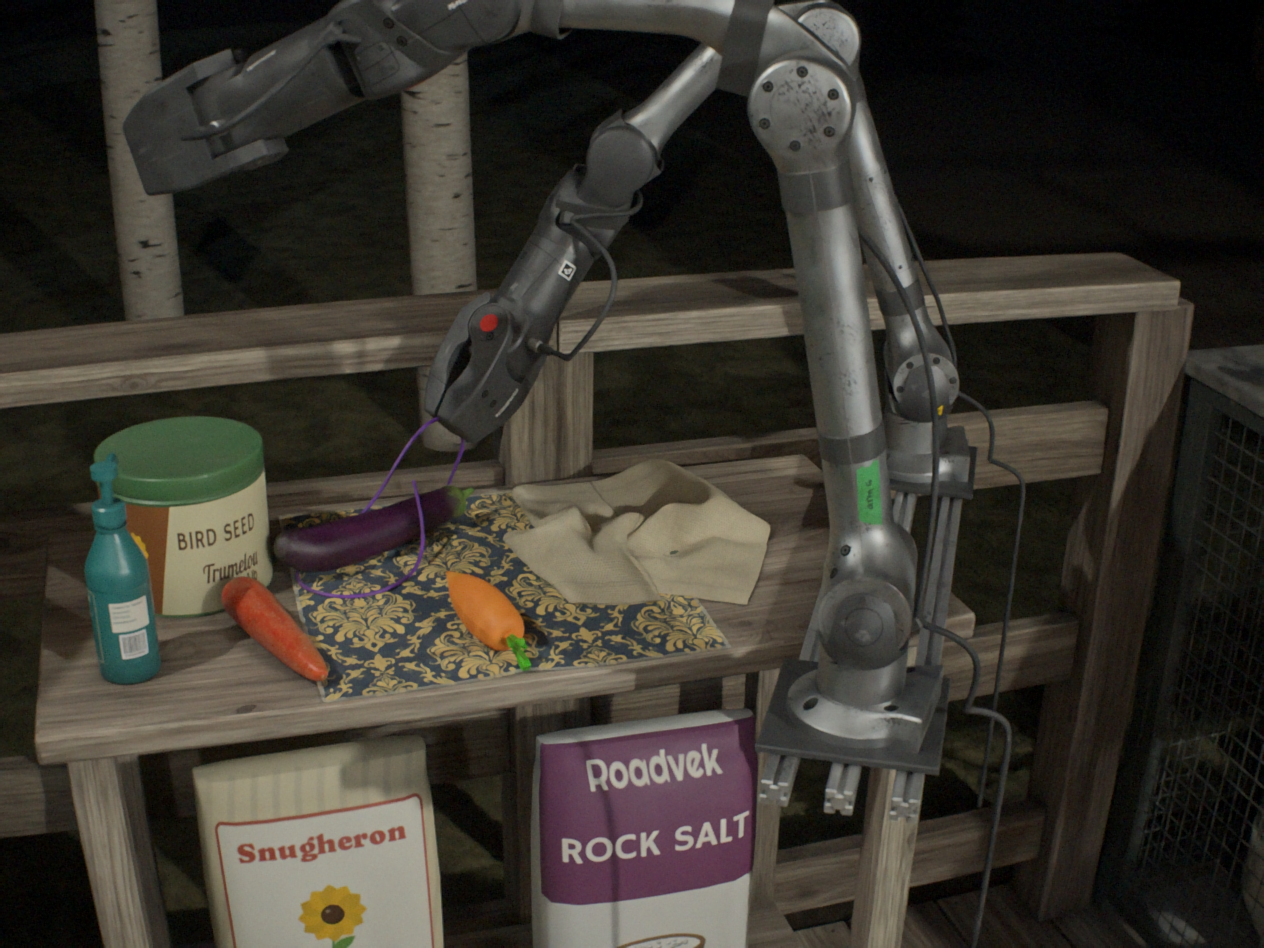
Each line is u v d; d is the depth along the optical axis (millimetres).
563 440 1659
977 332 4846
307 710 1199
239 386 4288
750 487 1610
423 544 1432
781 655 1311
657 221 6095
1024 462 1887
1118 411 1881
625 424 4051
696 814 1566
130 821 1572
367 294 5123
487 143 7563
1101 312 1775
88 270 5427
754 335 1652
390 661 1267
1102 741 2075
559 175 6872
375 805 1464
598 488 1594
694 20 972
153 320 1579
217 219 6116
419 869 1498
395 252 5623
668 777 1553
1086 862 2164
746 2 967
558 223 1502
